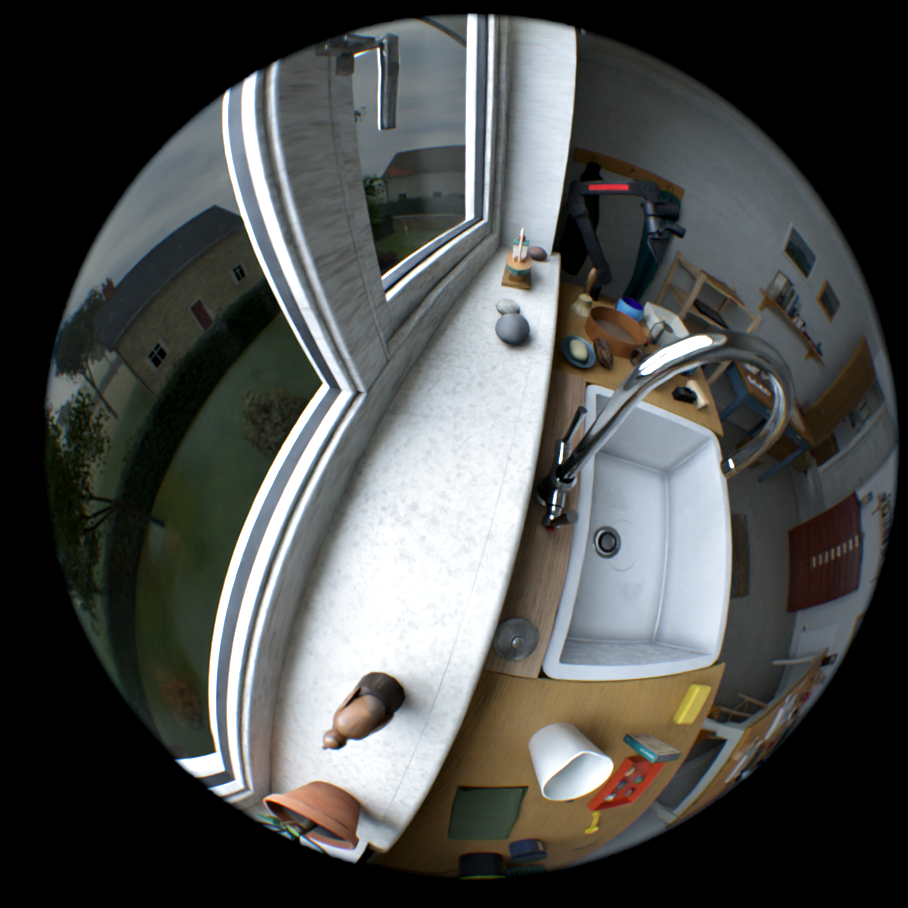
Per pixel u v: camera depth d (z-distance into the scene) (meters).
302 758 0.081
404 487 0.262
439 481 0.266
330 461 0.222
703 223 0.611
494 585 0.215
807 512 1.052
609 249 1.080
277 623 0.155
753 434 1.573
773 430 0.119
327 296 0.153
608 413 0.201
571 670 0.269
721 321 0.861
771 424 0.120
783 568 0.866
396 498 0.256
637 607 0.488
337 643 0.178
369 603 0.202
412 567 0.222
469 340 0.379
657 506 0.625
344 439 0.237
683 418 0.504
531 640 0.287
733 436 1.563
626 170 0.595
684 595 0.411
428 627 0.194
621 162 0.564
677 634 0.364
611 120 0.346
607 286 1.300
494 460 0.279
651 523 0.601
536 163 0.370
